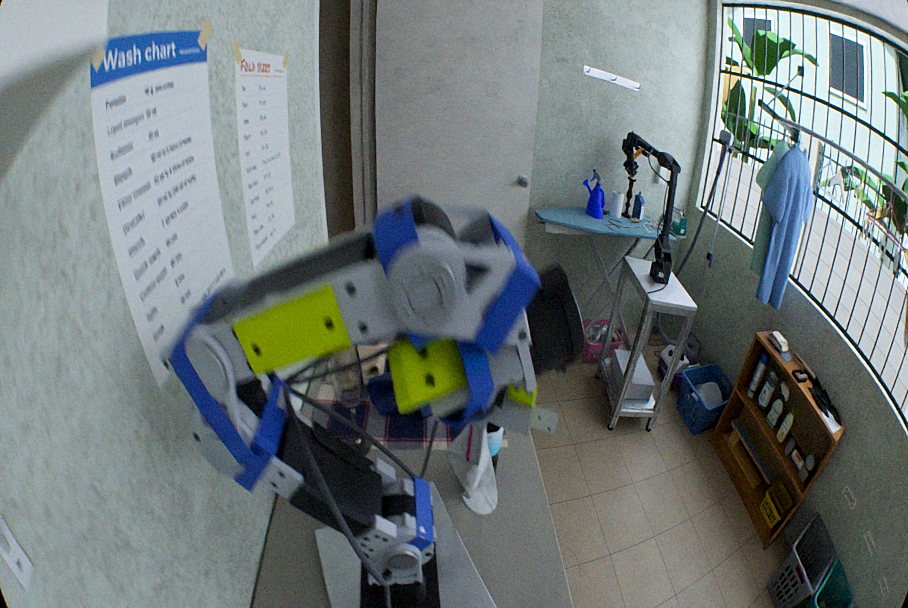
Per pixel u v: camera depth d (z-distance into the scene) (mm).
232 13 318
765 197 1030
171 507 229
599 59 1762
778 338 1147
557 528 1351
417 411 715
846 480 543
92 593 73
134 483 177
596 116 1920
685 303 1422
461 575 440
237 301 241
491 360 238
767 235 1132
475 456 441
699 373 1860
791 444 1019
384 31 1462
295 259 238
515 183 1919
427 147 1757
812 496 796
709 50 1660
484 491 567
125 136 170
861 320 1219
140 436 199
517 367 233
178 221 278
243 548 370
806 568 649
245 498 405
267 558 416
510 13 1508
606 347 2051
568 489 1513
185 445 277
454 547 477
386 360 838
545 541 491
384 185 1803
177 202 273
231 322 188
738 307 1670
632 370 1611
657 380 2129
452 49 1557
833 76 2084
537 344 242
